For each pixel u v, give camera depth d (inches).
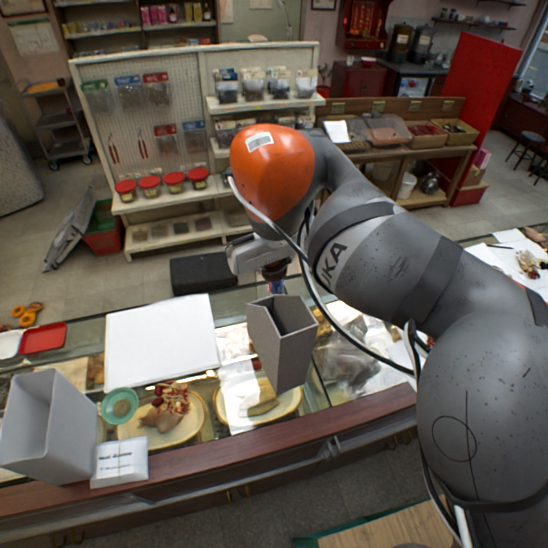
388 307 13.41
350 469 62.13
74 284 93.43
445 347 10.60
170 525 54.30
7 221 113.94
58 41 116.52
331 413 34.43
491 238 113.85
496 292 11.91
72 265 98.80
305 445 34.10
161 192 93.05
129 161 89.33
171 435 39.16
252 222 21.57
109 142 83.58
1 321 83.10
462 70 104.11
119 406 33.39
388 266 12.63
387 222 13.07
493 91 94.68
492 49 90.89
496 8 153.71
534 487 8.28
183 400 34.32
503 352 9.09
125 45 125.18
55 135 142.40
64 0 101.38
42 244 105.29
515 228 118.87
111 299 90.12
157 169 91.82
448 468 9.39
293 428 33.25
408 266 12.55
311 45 79.49
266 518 55.86
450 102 104.37
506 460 8.09
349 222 13.42
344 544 26.91
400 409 34.86
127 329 40.68
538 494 8.34
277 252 25.56
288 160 16.61
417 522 28.04
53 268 96.19
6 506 26.42
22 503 26.73
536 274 48.98
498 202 131.09
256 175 16.76
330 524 55.30
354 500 58.14
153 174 92.46
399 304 13.23
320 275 15.27
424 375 10.62
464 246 110.09
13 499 26.88
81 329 82.79
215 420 48.22
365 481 60.52
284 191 17.61
